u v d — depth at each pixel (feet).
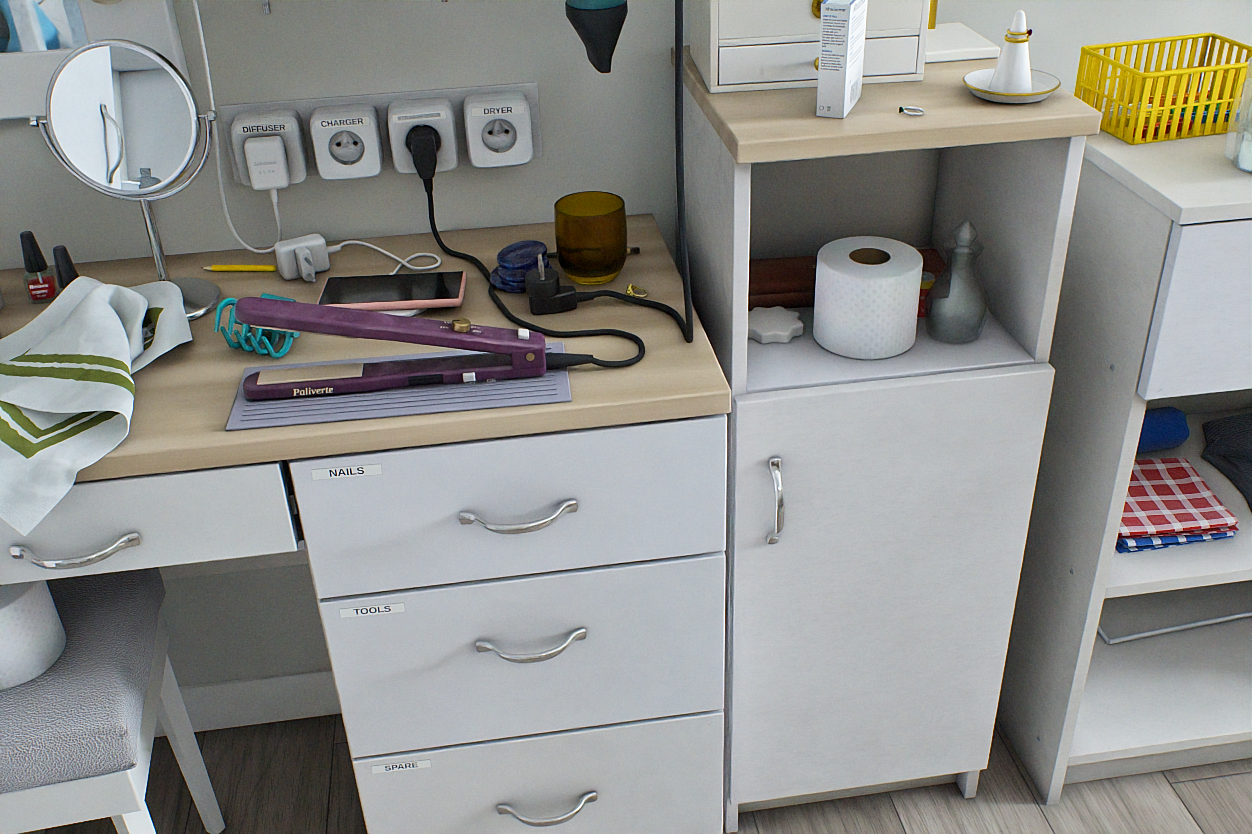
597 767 4.499
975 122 3.761
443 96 4.611
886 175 5.004
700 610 4.180
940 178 5.017
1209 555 4.981
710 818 4.736
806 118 3.844
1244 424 5.615
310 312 3.642
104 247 4.737
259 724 6.042
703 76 4.225
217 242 4.793
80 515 3.629
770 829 5.396
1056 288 4.183
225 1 4.344
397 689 4.162
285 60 4.478
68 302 4.237
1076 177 3.976
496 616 4.061
